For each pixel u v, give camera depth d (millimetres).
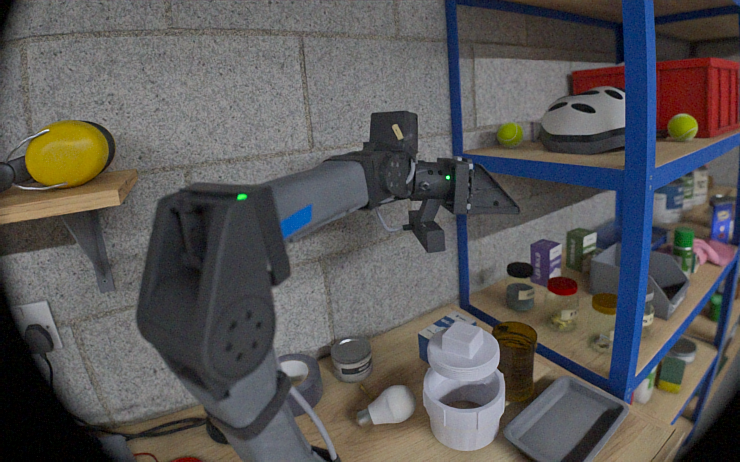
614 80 1006
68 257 498
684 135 770
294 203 298
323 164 395
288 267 266
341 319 770
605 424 509
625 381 579
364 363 679
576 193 1228
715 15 1023
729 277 1078
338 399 631
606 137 688
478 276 992
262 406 259
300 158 693
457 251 940
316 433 555
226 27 603
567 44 1135
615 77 1005
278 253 257
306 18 678
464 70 903
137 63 536
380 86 776
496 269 1030
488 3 922
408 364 717
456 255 939
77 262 506
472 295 968
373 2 752
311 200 317
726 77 874
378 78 772
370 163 401
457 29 875
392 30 782
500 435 525
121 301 544
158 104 558
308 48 684
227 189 258
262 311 244
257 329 241
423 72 835
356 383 671
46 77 467
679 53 1691
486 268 1007
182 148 584
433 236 478
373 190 406
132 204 547
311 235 718
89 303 517
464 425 488
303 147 696
